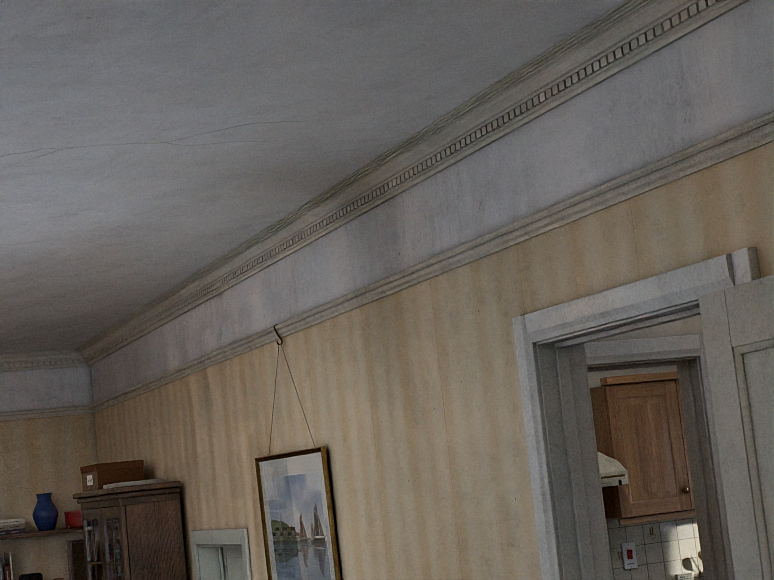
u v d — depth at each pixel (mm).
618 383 8396
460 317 4010
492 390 3857
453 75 3437
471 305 3945
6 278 5671
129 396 7618
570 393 3622
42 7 2680
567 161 3445
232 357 5953
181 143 3815
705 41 2928
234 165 4136
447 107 3733
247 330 5759
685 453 8511
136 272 5861
